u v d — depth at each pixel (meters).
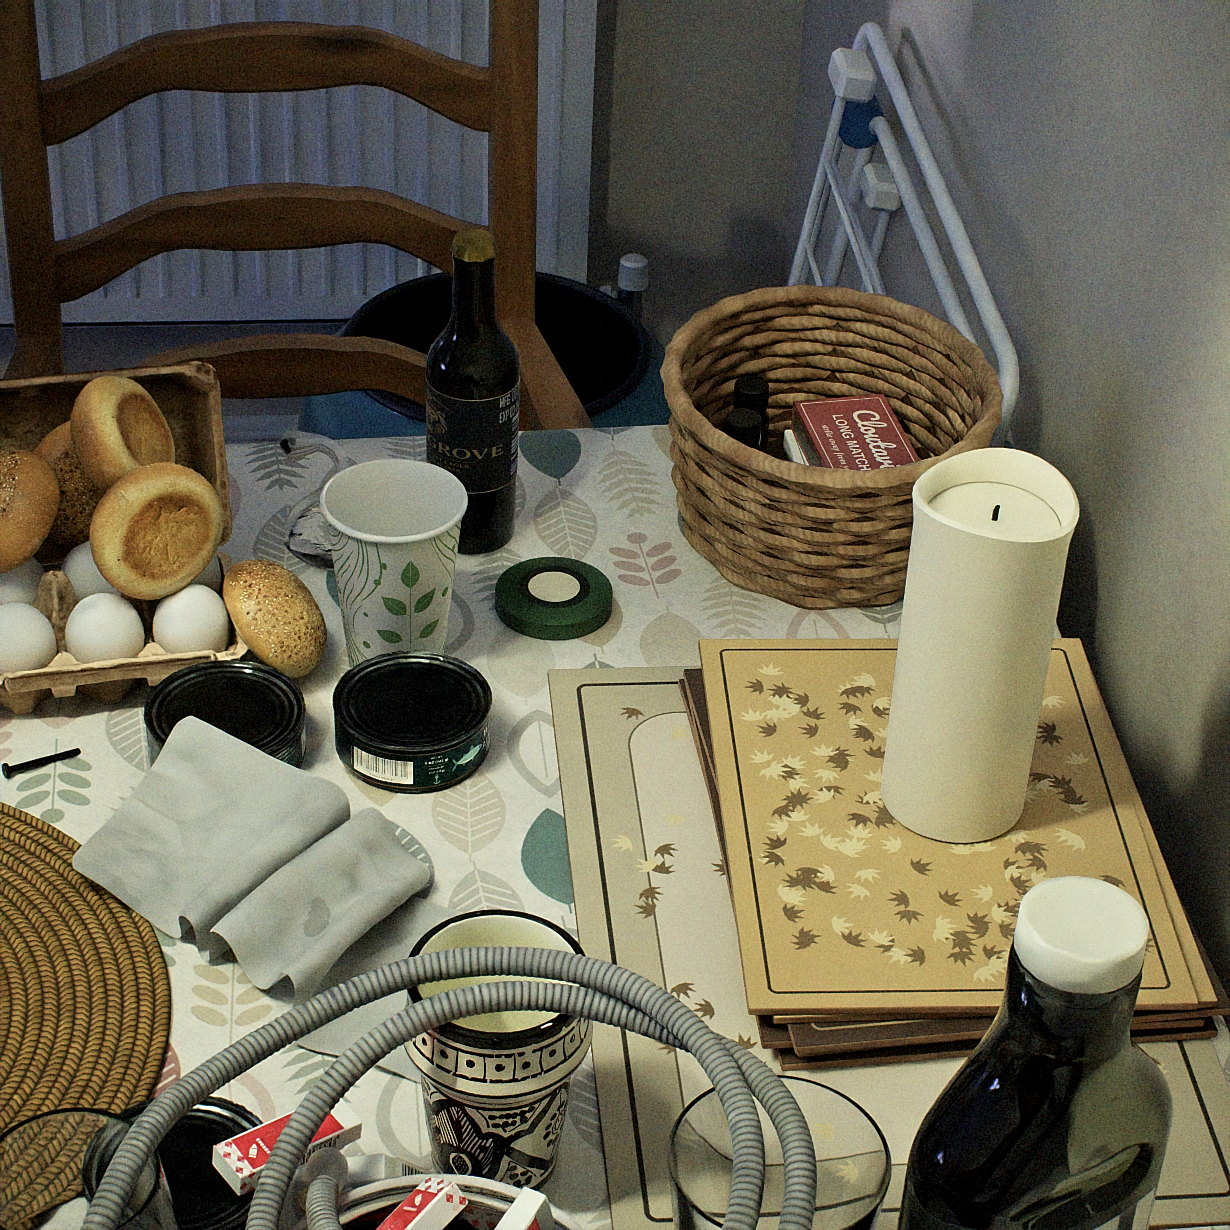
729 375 1.683
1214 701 1.495
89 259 2.011
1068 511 1.276
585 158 2.727
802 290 1.674
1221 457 1.473
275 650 1.465
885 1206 1.207
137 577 1.446
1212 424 1.487
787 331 1.688
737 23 2.737
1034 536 1.254
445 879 1.378
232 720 1.429
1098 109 1.693
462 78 1.981
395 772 1.422
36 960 1.312
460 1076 1.145
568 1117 1.249
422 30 2.618
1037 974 0.988
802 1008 1.265
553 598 1.556
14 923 1.333
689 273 2.904
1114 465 1.678
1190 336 1.521
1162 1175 1.228
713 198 2.853
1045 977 0.986
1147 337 1.603
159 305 2.769
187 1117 1.201
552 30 2.639
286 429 2.956
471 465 1.571
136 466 1.463
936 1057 1.281
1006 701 1.311
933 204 2.168
